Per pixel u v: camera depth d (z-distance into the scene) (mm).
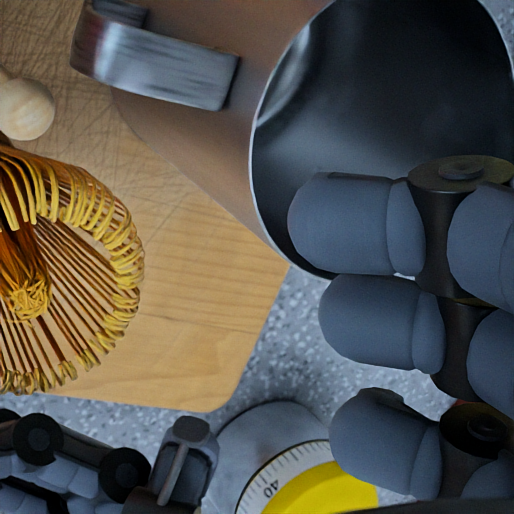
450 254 94
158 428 406
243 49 222
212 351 373
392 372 464
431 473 110
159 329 356
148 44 206
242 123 218
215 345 372
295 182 306
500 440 109
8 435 202
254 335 380
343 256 102
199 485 201
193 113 240
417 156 284
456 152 273
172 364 366
